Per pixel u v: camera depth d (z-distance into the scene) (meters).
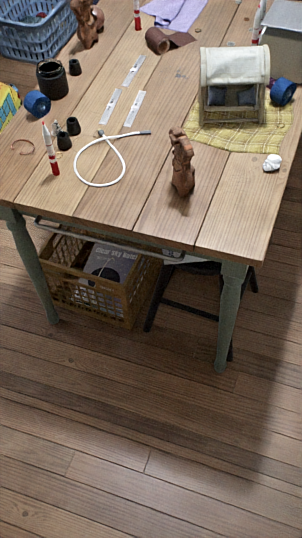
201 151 1.333
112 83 1.512
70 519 1.531
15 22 2.639
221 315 1.464
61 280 1.782
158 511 1.534
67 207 1.240
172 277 2.009
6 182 1.295
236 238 1.163
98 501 1.555
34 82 2.769
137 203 1.238
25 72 2.823
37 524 1.527
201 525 1.507
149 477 1.587
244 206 1.217
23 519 1.537
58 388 1.764
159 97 1.466
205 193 1.247
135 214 1.218
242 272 1.254
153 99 1.462
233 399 1.716
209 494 1.553
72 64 1.511
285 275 1.993
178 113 1.423
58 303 1.935
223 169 1.296
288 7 1.409
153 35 1.567
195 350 1.828
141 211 1.229
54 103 1.469
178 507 1.537
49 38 2.852
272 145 1.329
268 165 1.265
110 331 1.882
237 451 1.621
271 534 1.488
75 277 2.029
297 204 2.199
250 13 1.689
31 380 1.786
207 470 1.592
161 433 1.661
